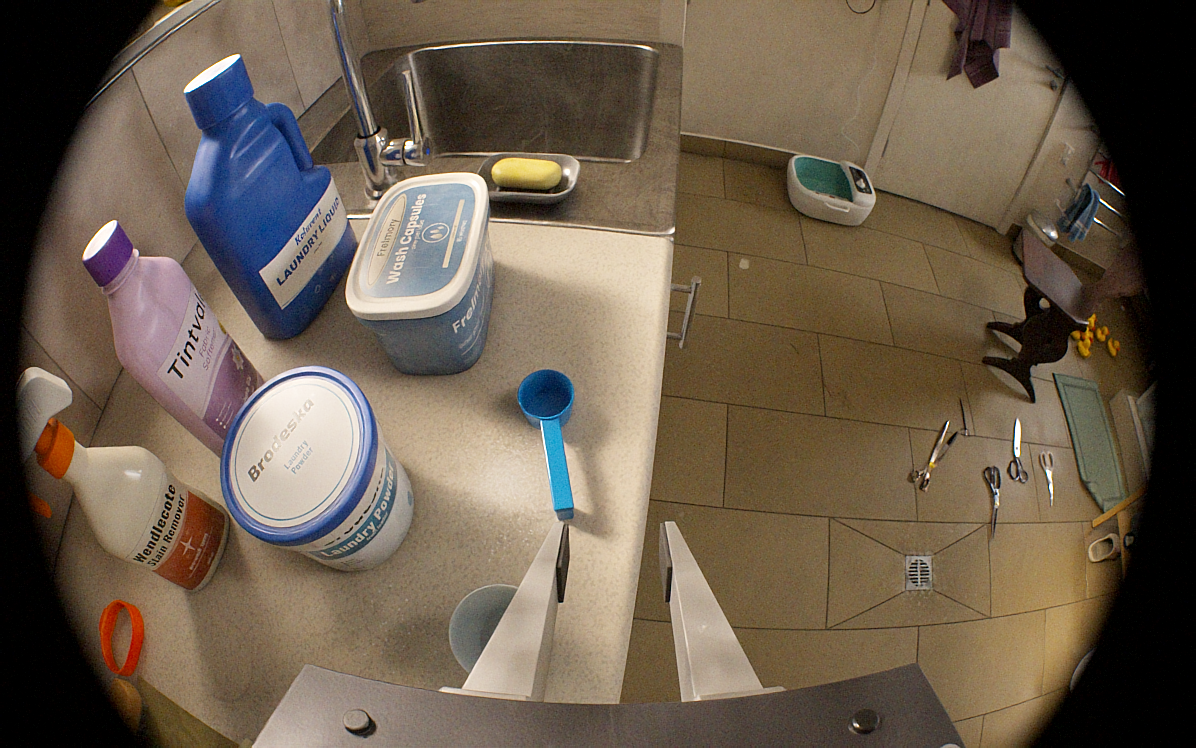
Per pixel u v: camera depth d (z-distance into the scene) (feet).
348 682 0.292
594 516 1.196
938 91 4.833
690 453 4.479
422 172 1.925
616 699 0.984
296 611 1.053
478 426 1.323
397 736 0.251
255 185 1.082
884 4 4.105
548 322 1.492
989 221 6.223
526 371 1.407
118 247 0.714
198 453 1.275
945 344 5.064
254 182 1.075
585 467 1.261
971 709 2.952
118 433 1.306
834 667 3.417
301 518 0.839
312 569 1.114
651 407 1.348
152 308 0.841
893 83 4.982
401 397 1.371
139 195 1.372
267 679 0.948
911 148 5.753
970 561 3.740
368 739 0.244
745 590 3.833
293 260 1.330
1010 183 5.478
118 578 1.026
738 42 5.221
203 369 1.036
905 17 4.135
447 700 0.289
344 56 1.342
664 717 0.276
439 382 1.394
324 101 2.438
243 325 1.534
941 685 3.158
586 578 1.119
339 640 1.024
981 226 6.316
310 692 0.274
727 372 4.904
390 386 1.390
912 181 6.206
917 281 5.579
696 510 4.210
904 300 5.404
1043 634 3.159
